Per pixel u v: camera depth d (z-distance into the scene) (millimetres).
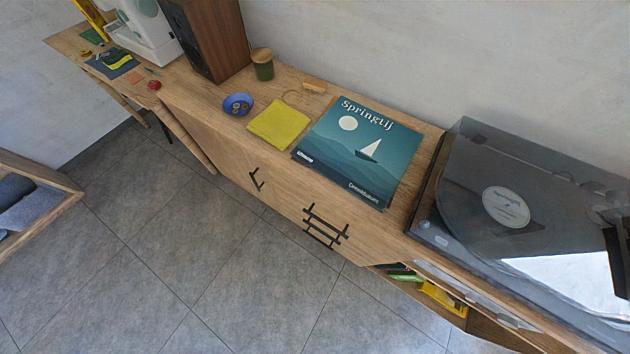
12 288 1151
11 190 1269
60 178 1351
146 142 1640
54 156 1405
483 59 513
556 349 574
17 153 1251
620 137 479
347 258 1088
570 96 475
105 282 1159
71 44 1039
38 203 1227
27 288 1150
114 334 1044
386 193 549
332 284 1140
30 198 1184
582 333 374
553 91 485
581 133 514
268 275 1166
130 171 1511
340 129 659
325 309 1084
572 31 404
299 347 1010
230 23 677
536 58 460
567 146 551
